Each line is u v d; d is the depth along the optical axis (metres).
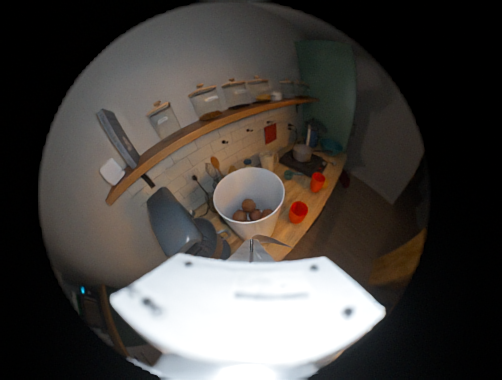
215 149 0.636
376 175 1.049
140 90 0.234
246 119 0.634
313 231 1.262
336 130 0.739
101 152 0.254
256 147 0.825
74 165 0.149
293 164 0.775
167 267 0.057
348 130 0.621
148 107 0.308
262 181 0.490
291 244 0.491
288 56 0.413
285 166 0.858
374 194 1.140
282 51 0.365
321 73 0.425
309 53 0.315
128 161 0.260
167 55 0.179
